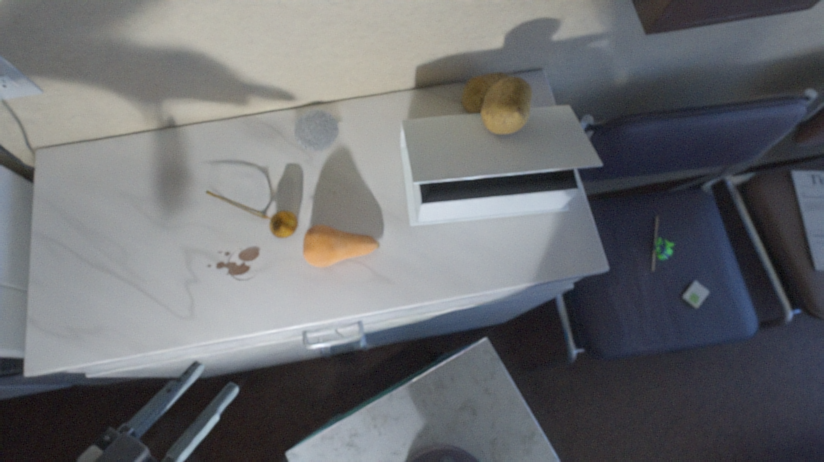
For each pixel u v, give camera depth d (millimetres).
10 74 664
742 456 1461
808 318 1591
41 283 768
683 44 908
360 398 1514
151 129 857
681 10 670
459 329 1432
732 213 1706
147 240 791
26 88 696
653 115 927
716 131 958
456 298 763
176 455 483
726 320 1141
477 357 855
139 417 502
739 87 1127
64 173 828
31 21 593
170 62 705
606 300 1154
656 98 1102
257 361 1220
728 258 1192
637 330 1133
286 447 1469
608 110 1116
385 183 823
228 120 860
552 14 758
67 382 1260
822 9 882
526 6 730
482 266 778
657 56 932
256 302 759
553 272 774
